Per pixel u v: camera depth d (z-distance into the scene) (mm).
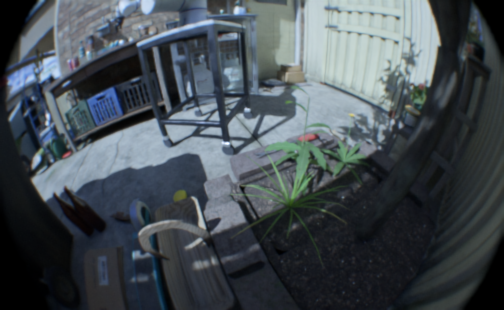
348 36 1380
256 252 353
